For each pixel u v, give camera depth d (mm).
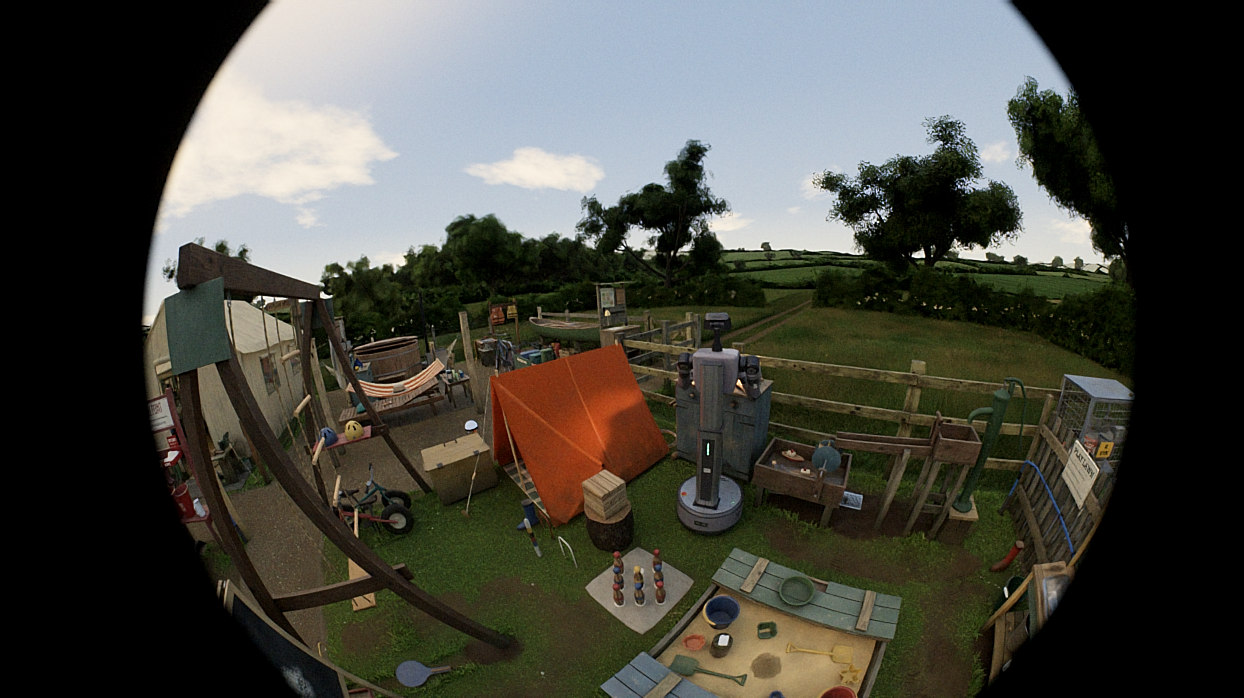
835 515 1690
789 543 1555
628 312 16228
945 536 954
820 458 1758
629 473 2499
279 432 2046
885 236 10153
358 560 480
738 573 1168
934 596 631
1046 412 602
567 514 1933
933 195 7135
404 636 673
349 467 2170
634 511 2112
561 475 2054
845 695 308
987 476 1206
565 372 2565
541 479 1968
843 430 2734
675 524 1939
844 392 3285
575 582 1412
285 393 2599
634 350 6150
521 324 14446
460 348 8277
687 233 22838
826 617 748
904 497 1578
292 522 993
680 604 1231
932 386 1530
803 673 544
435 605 664
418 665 523
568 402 2461
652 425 2923
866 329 7121
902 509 1467
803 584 1006
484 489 2319
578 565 1559
